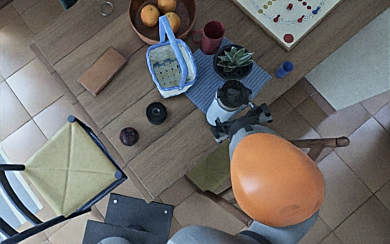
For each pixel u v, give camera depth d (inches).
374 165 61.13
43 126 65.13
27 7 70.89
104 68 34.27
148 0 36.27
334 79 54.65
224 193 36.97
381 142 61.97
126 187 61.99
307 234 59.00
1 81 67.50
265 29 34.89
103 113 34.07
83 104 34.36
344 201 59.97
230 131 19.31
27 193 62.26
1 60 68.49
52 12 70.41
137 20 35.82
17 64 68.16
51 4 70.83
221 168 44.69
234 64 31.59
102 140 34.84
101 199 61.69
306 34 34.61
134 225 59.89
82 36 36.02
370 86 48.57
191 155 32.81
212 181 44.32
